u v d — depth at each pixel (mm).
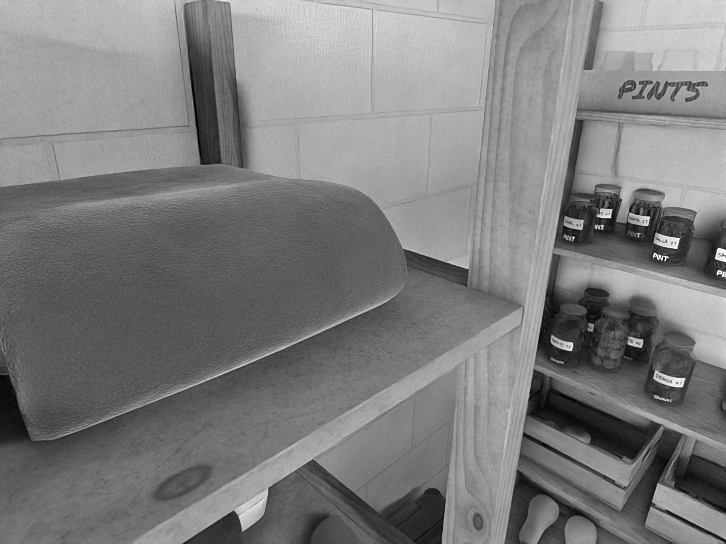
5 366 281
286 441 277
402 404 1449
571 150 1525
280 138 899
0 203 424
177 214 342
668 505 1299
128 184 507
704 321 1438
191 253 323
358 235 387
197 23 701
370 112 1037
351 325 404
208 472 255
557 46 364
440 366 365
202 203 358
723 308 1396
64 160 667
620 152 1481
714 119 991
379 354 363
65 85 644
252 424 290
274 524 745
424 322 410
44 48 618
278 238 359
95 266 286
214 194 373
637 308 1394
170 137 759
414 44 1072
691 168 1363
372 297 392
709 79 1010
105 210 326
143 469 256
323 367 346
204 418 294
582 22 367
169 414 297
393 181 1148
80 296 271
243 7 782
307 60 893
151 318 283
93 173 697
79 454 266
